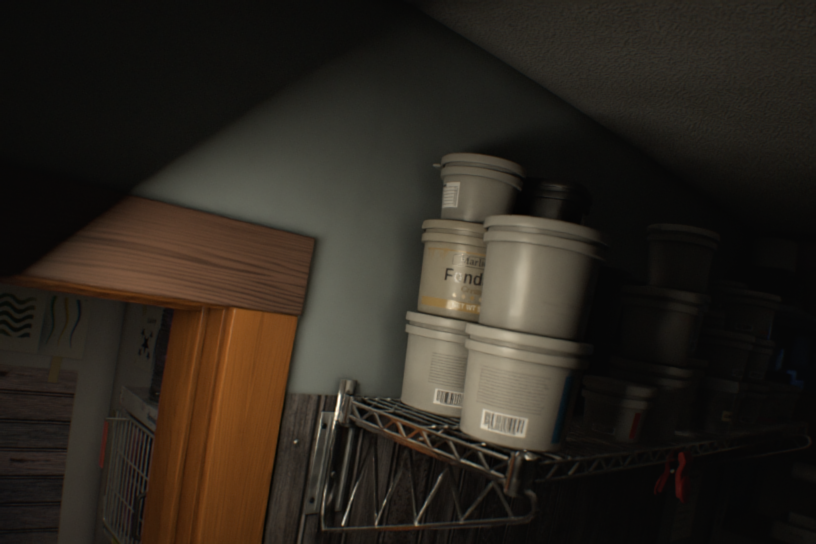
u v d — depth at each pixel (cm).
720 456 228.3
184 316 93.6
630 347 108.5
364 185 99.5
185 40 77.1
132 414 118.1
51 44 65.9
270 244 86.7
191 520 83.8
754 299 142.3
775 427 153.1
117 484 122.5
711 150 146.7
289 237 88.7
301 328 93.9
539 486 141.3
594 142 144.2
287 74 88.0
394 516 110.4
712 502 228.9
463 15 103.0
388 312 105.5
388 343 106.1
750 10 81.7
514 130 123.7
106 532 121.5
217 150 82.0
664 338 105.1
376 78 99.0
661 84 114.9
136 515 100.9
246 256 84.3
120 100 72.3
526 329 79.7
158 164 76.6
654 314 105.8
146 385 144.1
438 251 97.8
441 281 97.0
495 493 130.1
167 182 77.7
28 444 146.1
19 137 64.8
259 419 88.2
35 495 147.8
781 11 79.8
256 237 85.1
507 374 79.2
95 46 69.4
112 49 70.8
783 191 167.2
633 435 95.7
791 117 115.4
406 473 111.4
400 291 106.9
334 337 98.3
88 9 68.2
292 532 95.2
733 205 195.6
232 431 85.3
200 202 81.1
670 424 105.4
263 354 87.8
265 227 86.0
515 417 78.6
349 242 98.6
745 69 100.2
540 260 79.4
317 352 96.3
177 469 86.3
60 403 151.3
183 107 78.0
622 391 94.1
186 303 81.0
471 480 124.0
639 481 178.1
